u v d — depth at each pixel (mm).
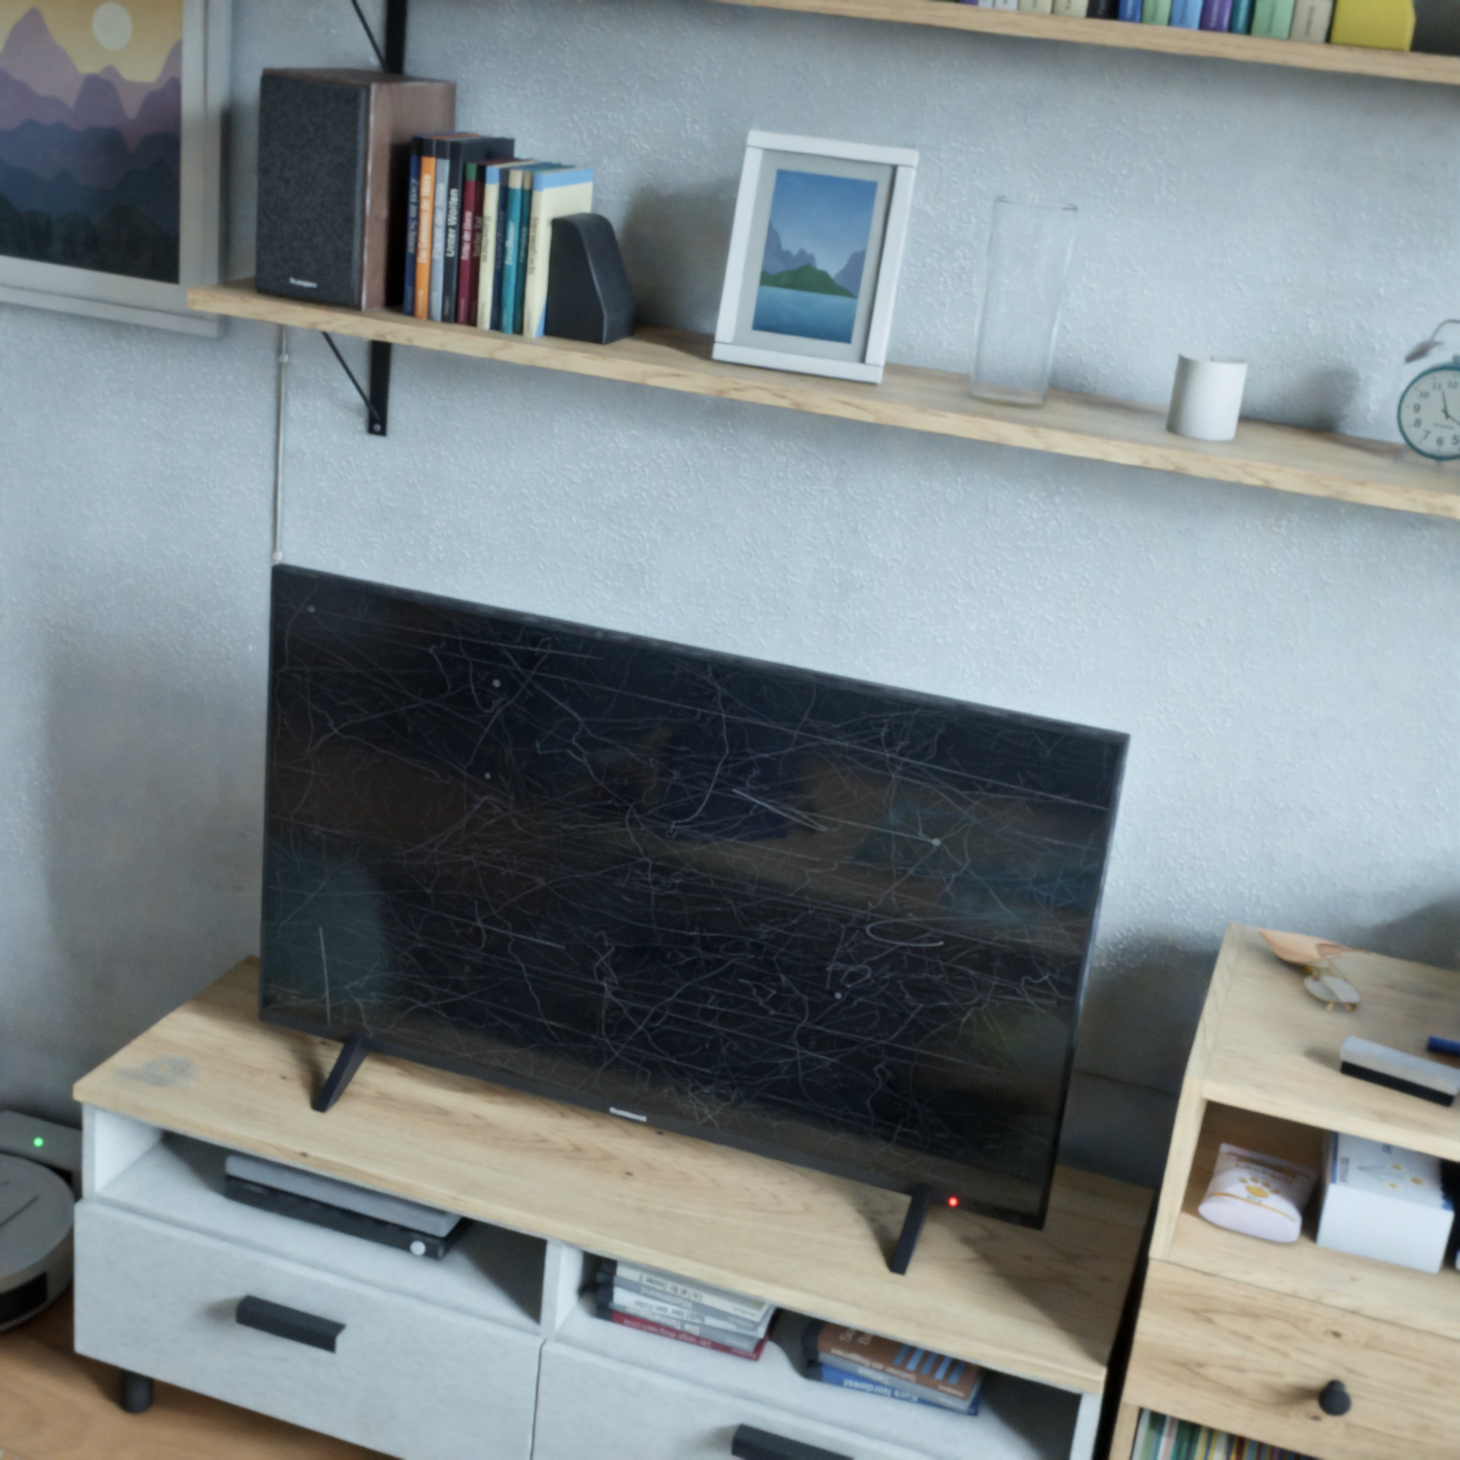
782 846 2227
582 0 2324
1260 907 2377
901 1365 2262
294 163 2255
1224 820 2361
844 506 2397
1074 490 2307
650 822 2270
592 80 2347
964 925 2186
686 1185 2355
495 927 2374
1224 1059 2013
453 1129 2416
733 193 2333
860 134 2269
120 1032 2972
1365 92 2095
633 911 2310
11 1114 3031
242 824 2799
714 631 2495
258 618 2696
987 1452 2208
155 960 2914
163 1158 2572
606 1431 2320
